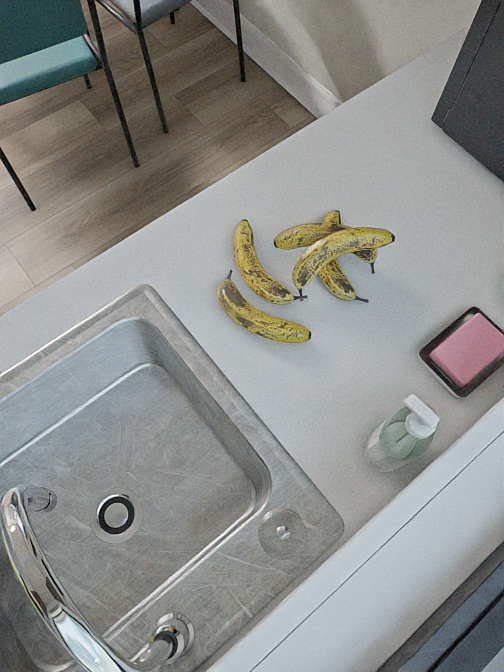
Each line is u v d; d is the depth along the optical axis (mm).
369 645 548
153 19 1849
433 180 988
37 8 1447
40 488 521
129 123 2208
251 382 824
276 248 921
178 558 878
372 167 996
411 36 1650
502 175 964
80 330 848
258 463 802
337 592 567
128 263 902
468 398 822
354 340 856
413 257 920
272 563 720
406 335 861
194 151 2158
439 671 497
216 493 920
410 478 772
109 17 2459
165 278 893
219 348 845
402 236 937
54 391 880
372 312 876
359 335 859
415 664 504
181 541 888
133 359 977
